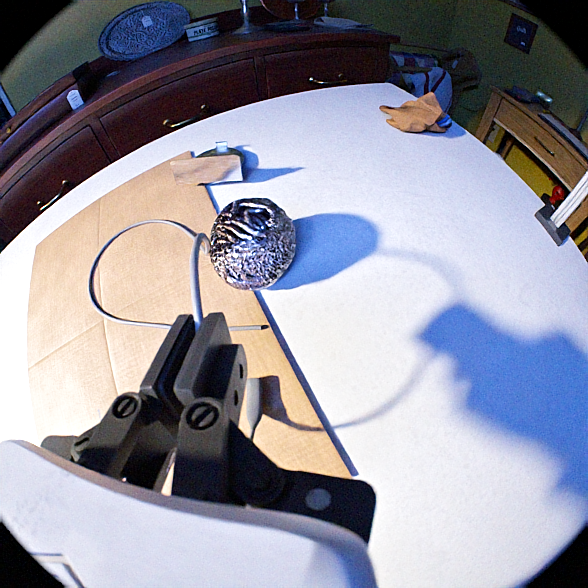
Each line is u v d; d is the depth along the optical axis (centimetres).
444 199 26.5
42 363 19.2
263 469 5.0
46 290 23.2
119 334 20.5
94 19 27.3
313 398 18.4
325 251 23.7
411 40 78.1
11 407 16.8
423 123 29.9
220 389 7.4
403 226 24.8
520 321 19.8
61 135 31.6
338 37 40.0
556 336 18.7
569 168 46.8
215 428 5.7
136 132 42.8
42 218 30.3
